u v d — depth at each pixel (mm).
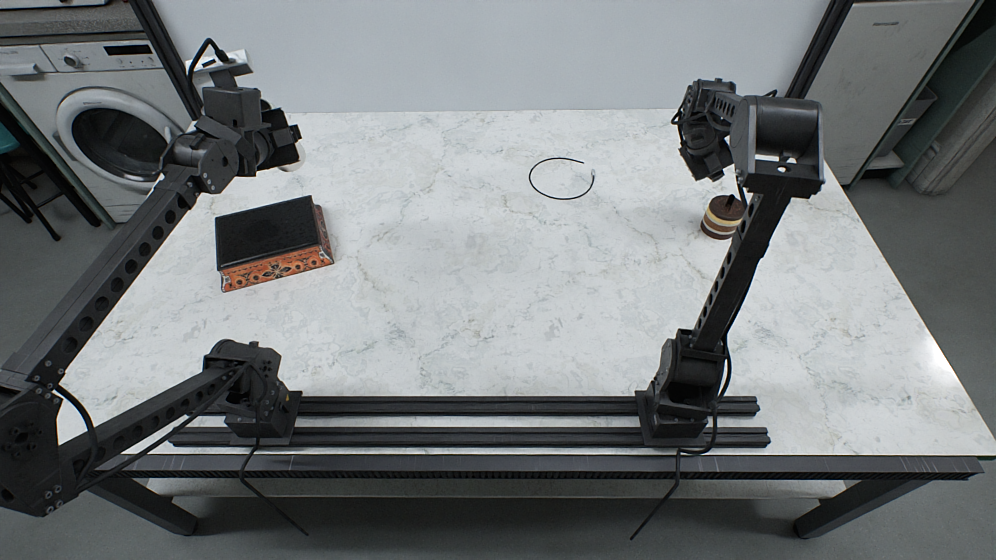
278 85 1596
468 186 1439
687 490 1381
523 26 1448
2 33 1659
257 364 859
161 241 648
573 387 1057
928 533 1523
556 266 1255
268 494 1395
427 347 1122
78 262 2242
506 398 1012
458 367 1091
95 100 1843
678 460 916
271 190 1444
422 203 1400
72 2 1671
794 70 1543
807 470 950
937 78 2166
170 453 989
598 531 1544
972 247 2196
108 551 1536
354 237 1328
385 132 1598
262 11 1423
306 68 1552
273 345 1133
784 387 1049
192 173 676
